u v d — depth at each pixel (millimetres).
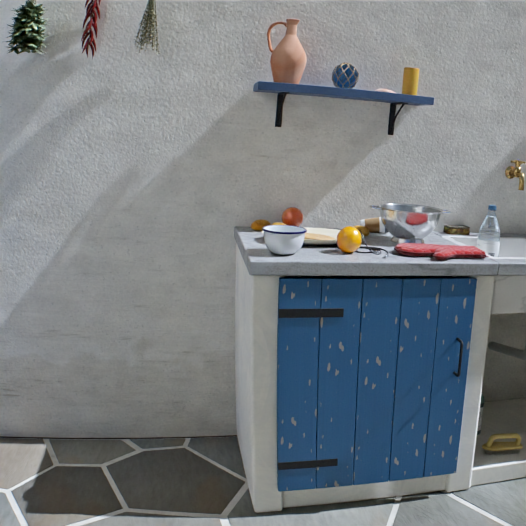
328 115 2372
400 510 2070
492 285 2118
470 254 2084
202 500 1950
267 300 1821
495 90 2630
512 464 2329
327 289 1865
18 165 1929
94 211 2079
